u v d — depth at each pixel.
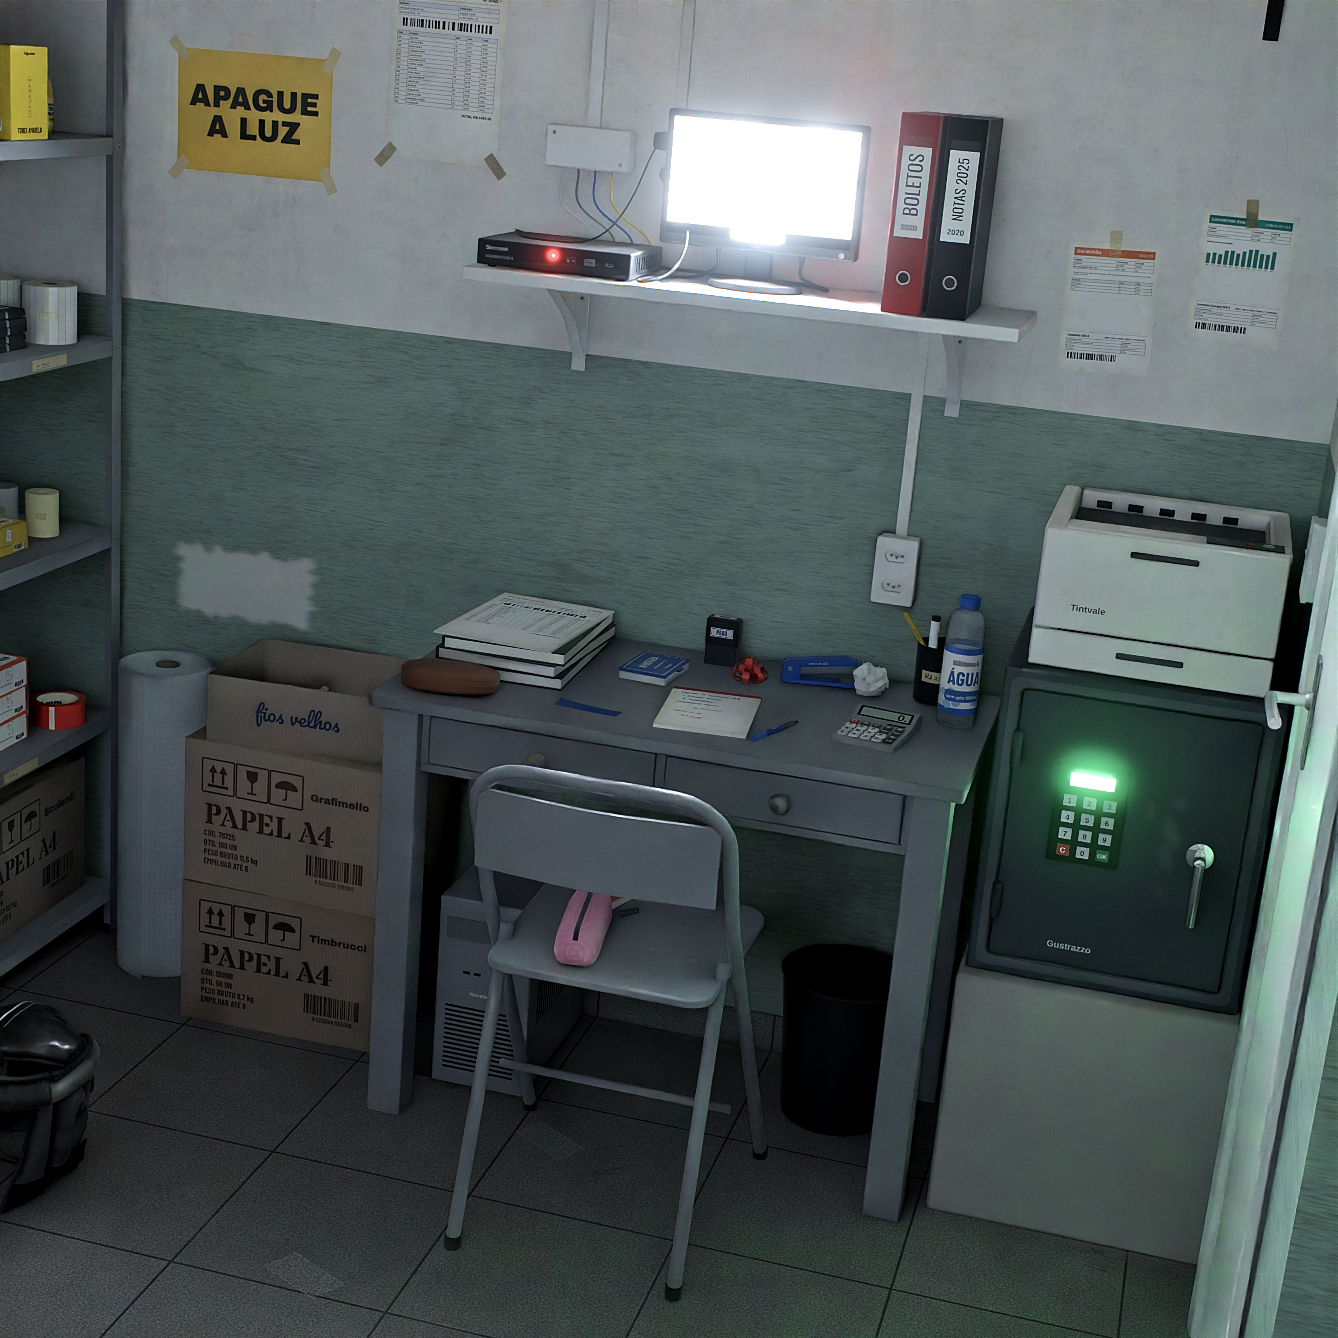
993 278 3.405
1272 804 3.085
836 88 3.393
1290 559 3.008
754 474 3.597
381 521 3.805
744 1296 3.092
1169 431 3.394
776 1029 3.850
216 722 3.644
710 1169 3.435
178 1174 3.287
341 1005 3.714
